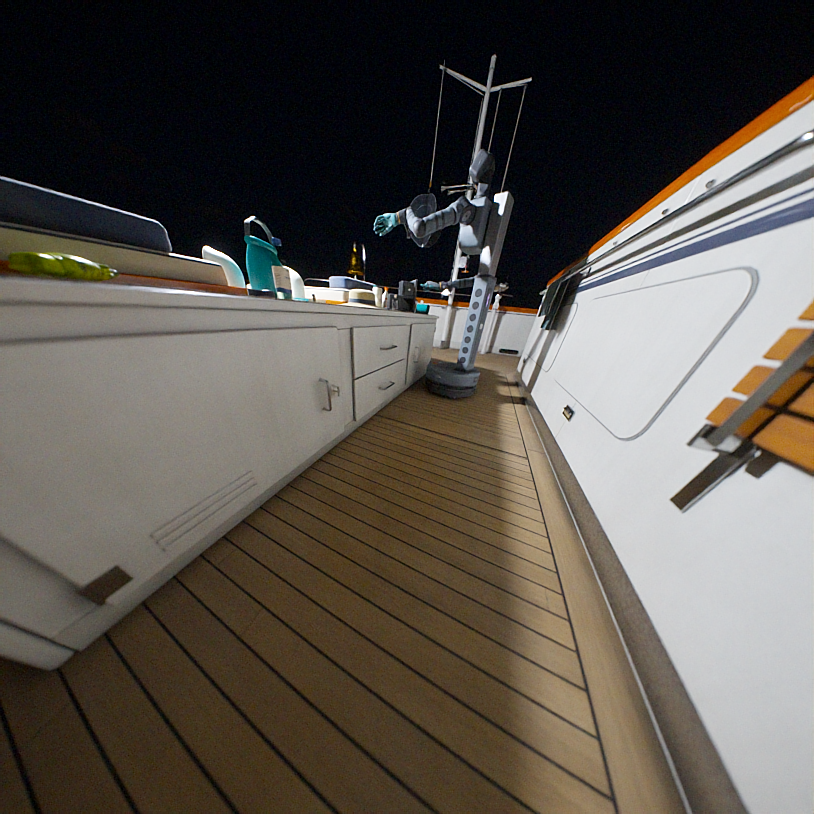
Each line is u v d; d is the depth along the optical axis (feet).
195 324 1.212
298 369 1.954
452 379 4.769
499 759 0.935
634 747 0.983
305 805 0.801
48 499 0.851
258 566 1.554
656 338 1.720
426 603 1.451
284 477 2.219
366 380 3.247
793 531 0.796
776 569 0.811
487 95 7.938
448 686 1.122
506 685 1.142
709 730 0.855
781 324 0.989
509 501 2.360
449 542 1.866
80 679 1.003
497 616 1.419
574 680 1.178
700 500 1.136
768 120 1.235
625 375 1.974
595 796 0.867
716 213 1.475
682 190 1.863
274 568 1.553
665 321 1.673
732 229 1.330
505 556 1.796
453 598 1.491
